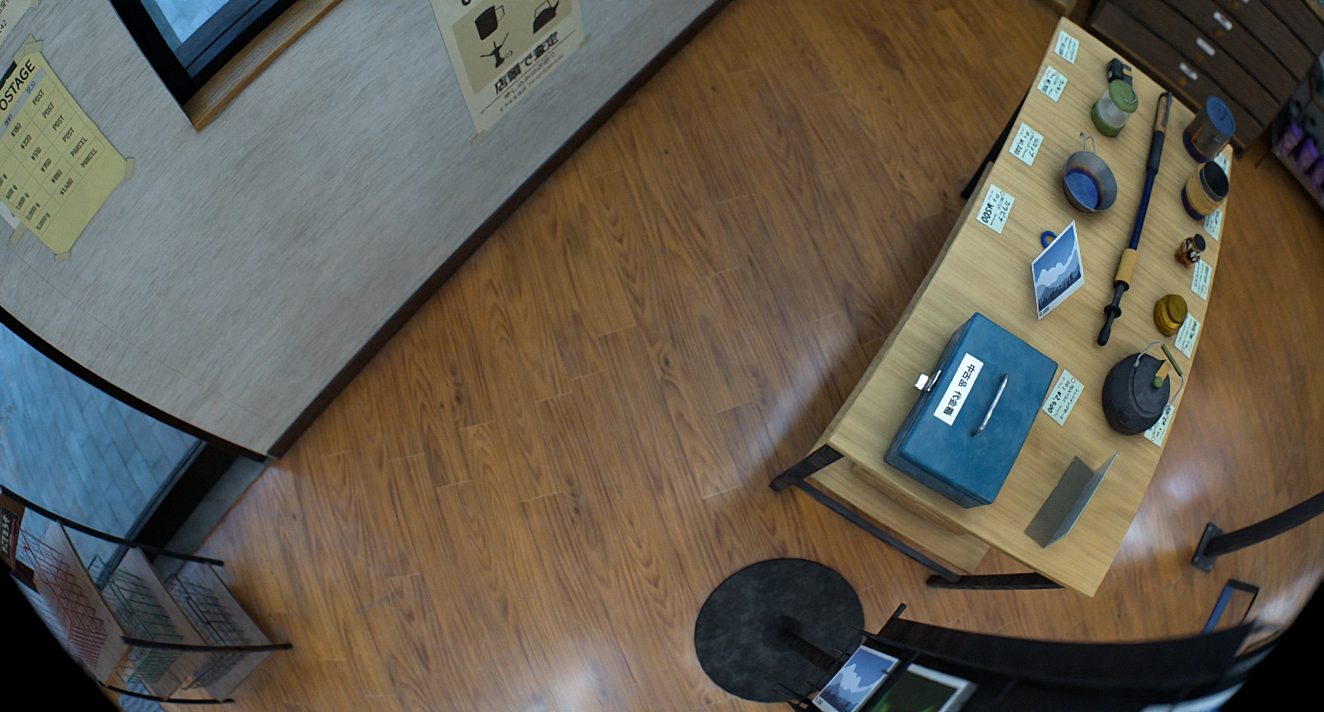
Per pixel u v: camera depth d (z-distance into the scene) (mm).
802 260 1779
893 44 2188
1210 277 956
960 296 963
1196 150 1081
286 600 1216
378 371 1593
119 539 826
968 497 746
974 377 812
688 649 1241
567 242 1803
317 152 1116
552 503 1437
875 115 2030
